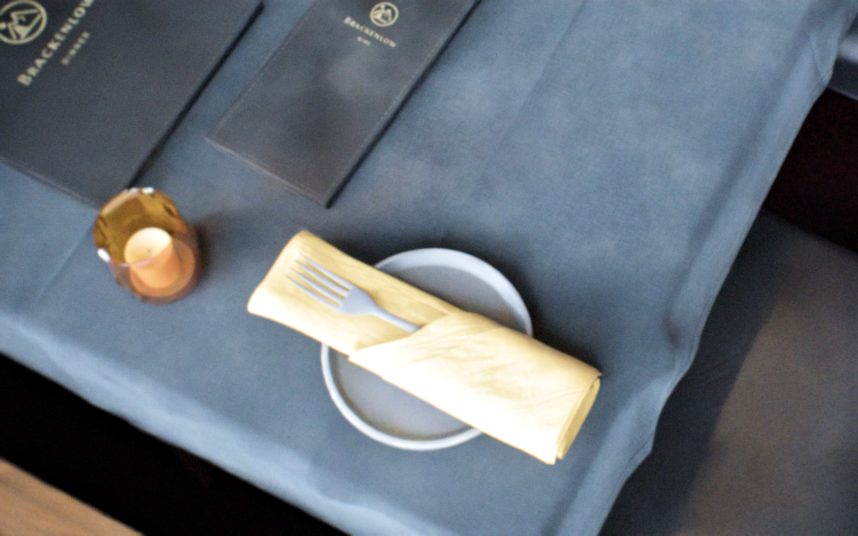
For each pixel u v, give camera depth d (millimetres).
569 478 1186
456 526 1169
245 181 1307
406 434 1190
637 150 1315
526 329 1221
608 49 1362
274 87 1334
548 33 1371
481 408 1171
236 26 1364
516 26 1375
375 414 1198
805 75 1391
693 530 1434
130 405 1300
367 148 1307
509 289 1237
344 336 1210
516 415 1166
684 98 1338
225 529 1924
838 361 1508
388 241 1279
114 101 1330
